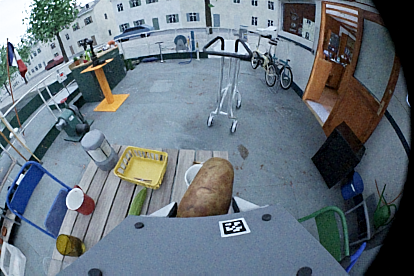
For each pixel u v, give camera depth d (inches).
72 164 58.28
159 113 77.52
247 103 74.97
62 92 121.55
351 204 16.63
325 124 47.35
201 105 78.14
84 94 97.19
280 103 71.84
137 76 125.39
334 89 80.72
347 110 27.88
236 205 4.28
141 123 73.35
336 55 61.56
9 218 25.48
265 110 68.64
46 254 24.83
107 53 96.58
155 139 63.81
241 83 93.57
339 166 23.91
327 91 79.55
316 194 30.04
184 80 104.74
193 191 4.87
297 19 65.32
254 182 42.13
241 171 46.35
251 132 58.85
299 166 40.98
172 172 19.81
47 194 45.87
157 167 20.62
